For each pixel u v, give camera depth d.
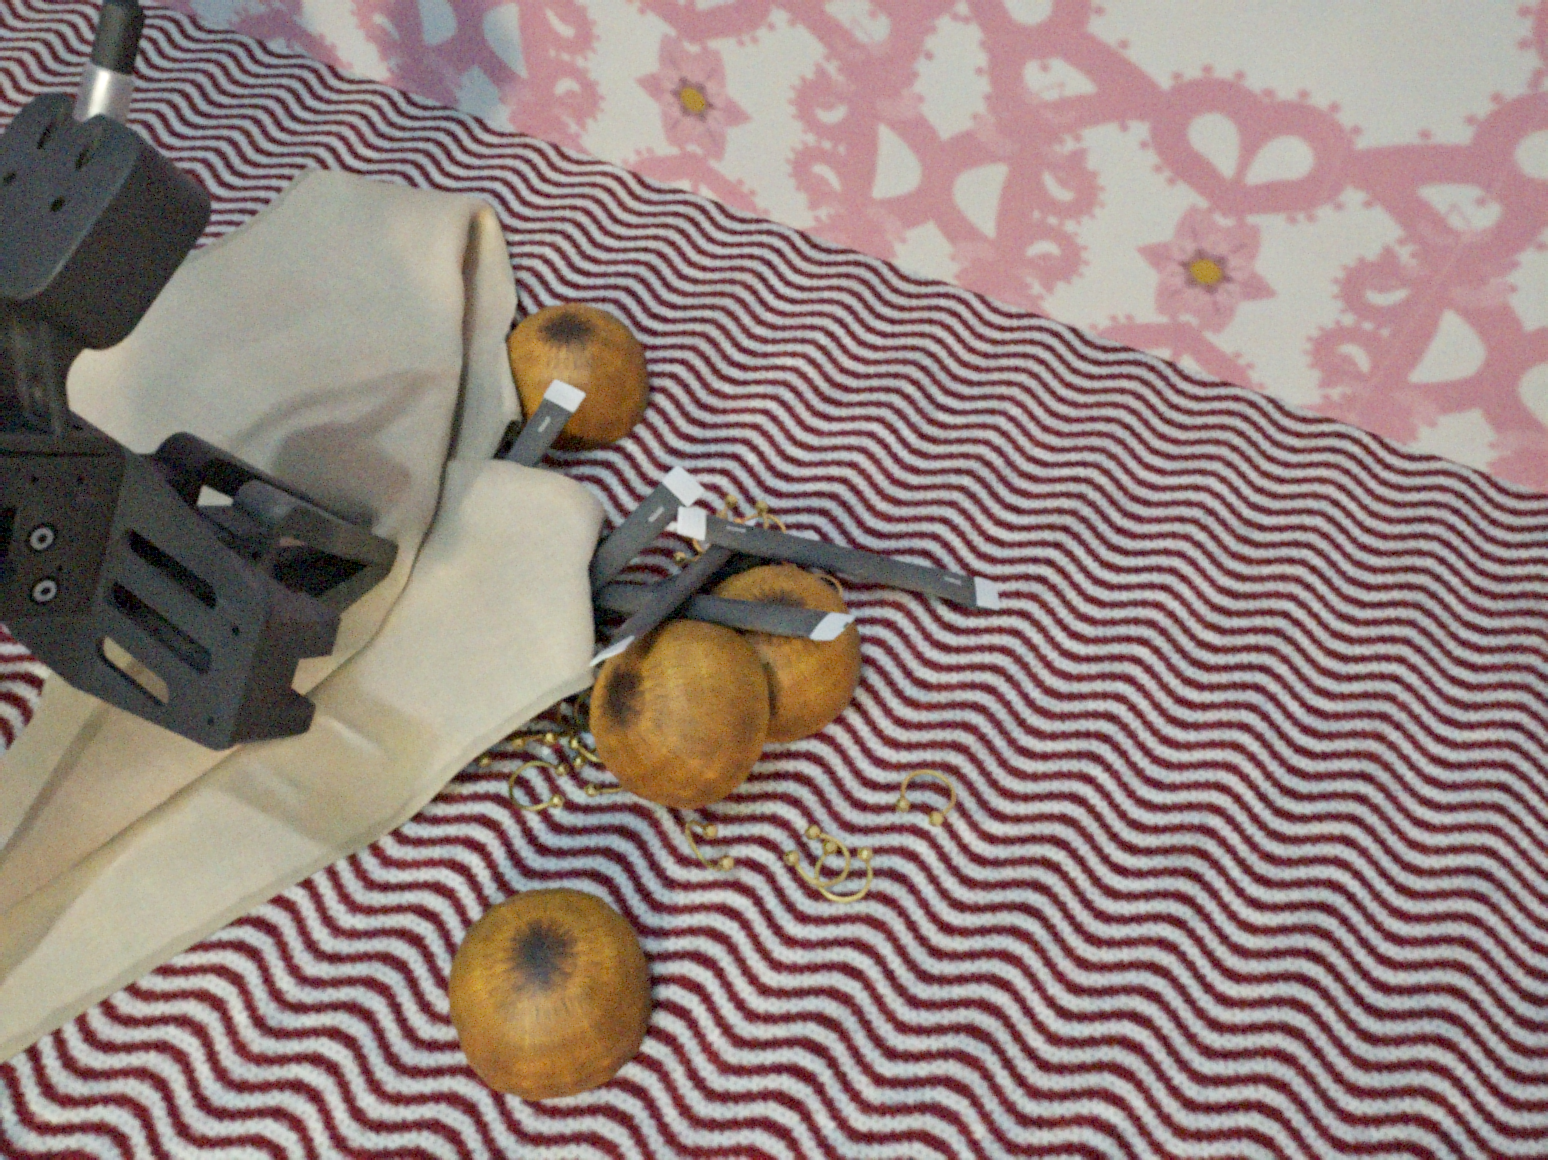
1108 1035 0.404
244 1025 0.401
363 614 0.470
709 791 0.418
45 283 0.319
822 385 0.543
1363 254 0.482
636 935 0.418
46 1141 0.383
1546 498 0.518
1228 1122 0.391
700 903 0.424
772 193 0.584
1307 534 0.507
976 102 0.508
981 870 0.432
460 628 0.459
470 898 0.424
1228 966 0.416
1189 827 0.441
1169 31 0.455
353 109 0.632
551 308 0.523
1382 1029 0.406
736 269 0.578
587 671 0.439
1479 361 0.492
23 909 0.418
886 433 0.530
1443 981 0.415
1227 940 0.421
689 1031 0.403
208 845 0.430
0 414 0.346
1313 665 0.476
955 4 0.483
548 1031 0.374
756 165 0.577
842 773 0.450
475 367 0.532
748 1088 0.394
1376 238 0.475
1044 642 0.479
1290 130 0.461
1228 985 0.413
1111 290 0.542
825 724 0.456
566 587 0.449
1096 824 0.441
